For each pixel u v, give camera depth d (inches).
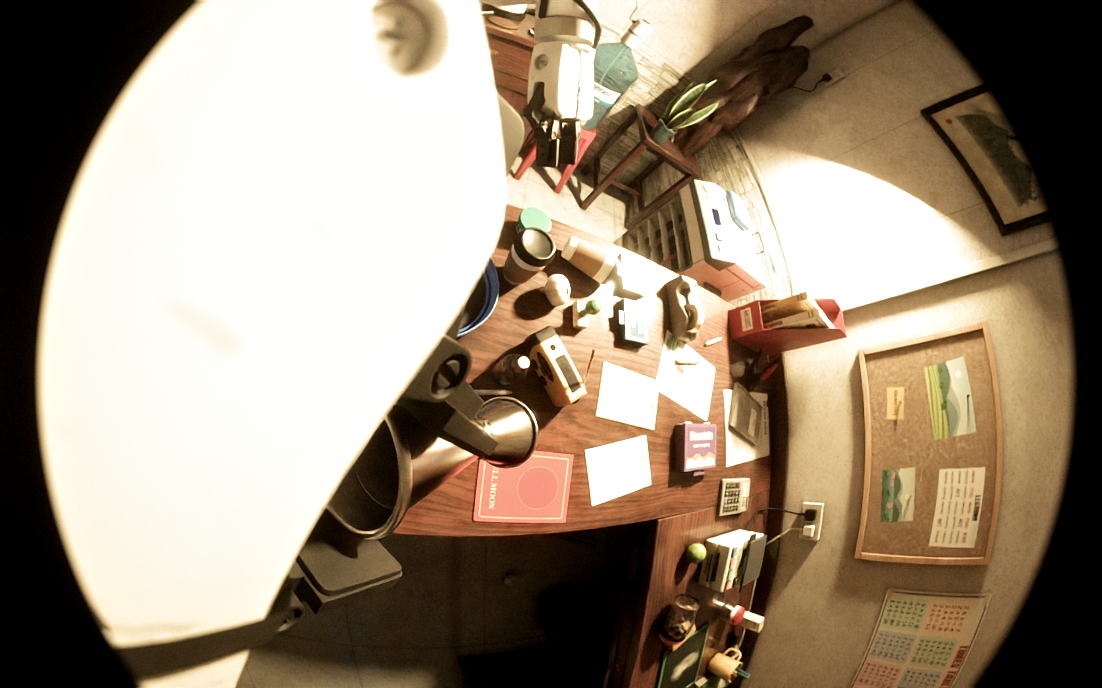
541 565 46.76
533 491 18.13
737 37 24.21
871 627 13.49
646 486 22.38
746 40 24.08
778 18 16.70
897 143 14.01
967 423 10.53
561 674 35.07
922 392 16.13
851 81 16.05
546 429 19.28
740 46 25.83
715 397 28.13
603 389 21.67
